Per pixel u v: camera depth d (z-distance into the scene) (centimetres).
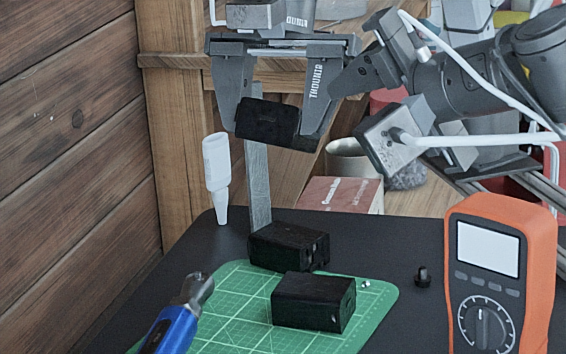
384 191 200.2
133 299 115.6
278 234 119.2
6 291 114.2
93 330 135.4
